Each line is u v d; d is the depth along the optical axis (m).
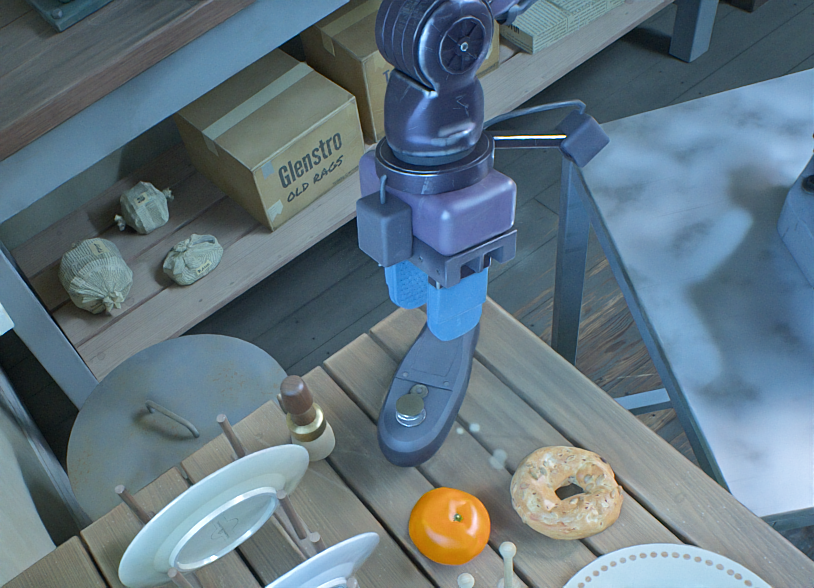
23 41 1.423
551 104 0.501
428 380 0.787
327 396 0.877
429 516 0.725
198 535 0.675
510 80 2.073
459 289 0.533
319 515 0.807
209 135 1.932
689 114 1.008
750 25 2.273
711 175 0.953
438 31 0.424
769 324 0.839
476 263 0.506
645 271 0.908
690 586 0.679
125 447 1.374
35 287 2.106
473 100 0.461
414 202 0.491
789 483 0.753
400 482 0.804
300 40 2.312
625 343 1.860
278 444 0.861
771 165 0.940
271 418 0.880
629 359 1.837
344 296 2.129
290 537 0.783
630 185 0.974
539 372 0.829
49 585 0.841
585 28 2.104
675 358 0.845
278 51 2.036
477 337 0.829
